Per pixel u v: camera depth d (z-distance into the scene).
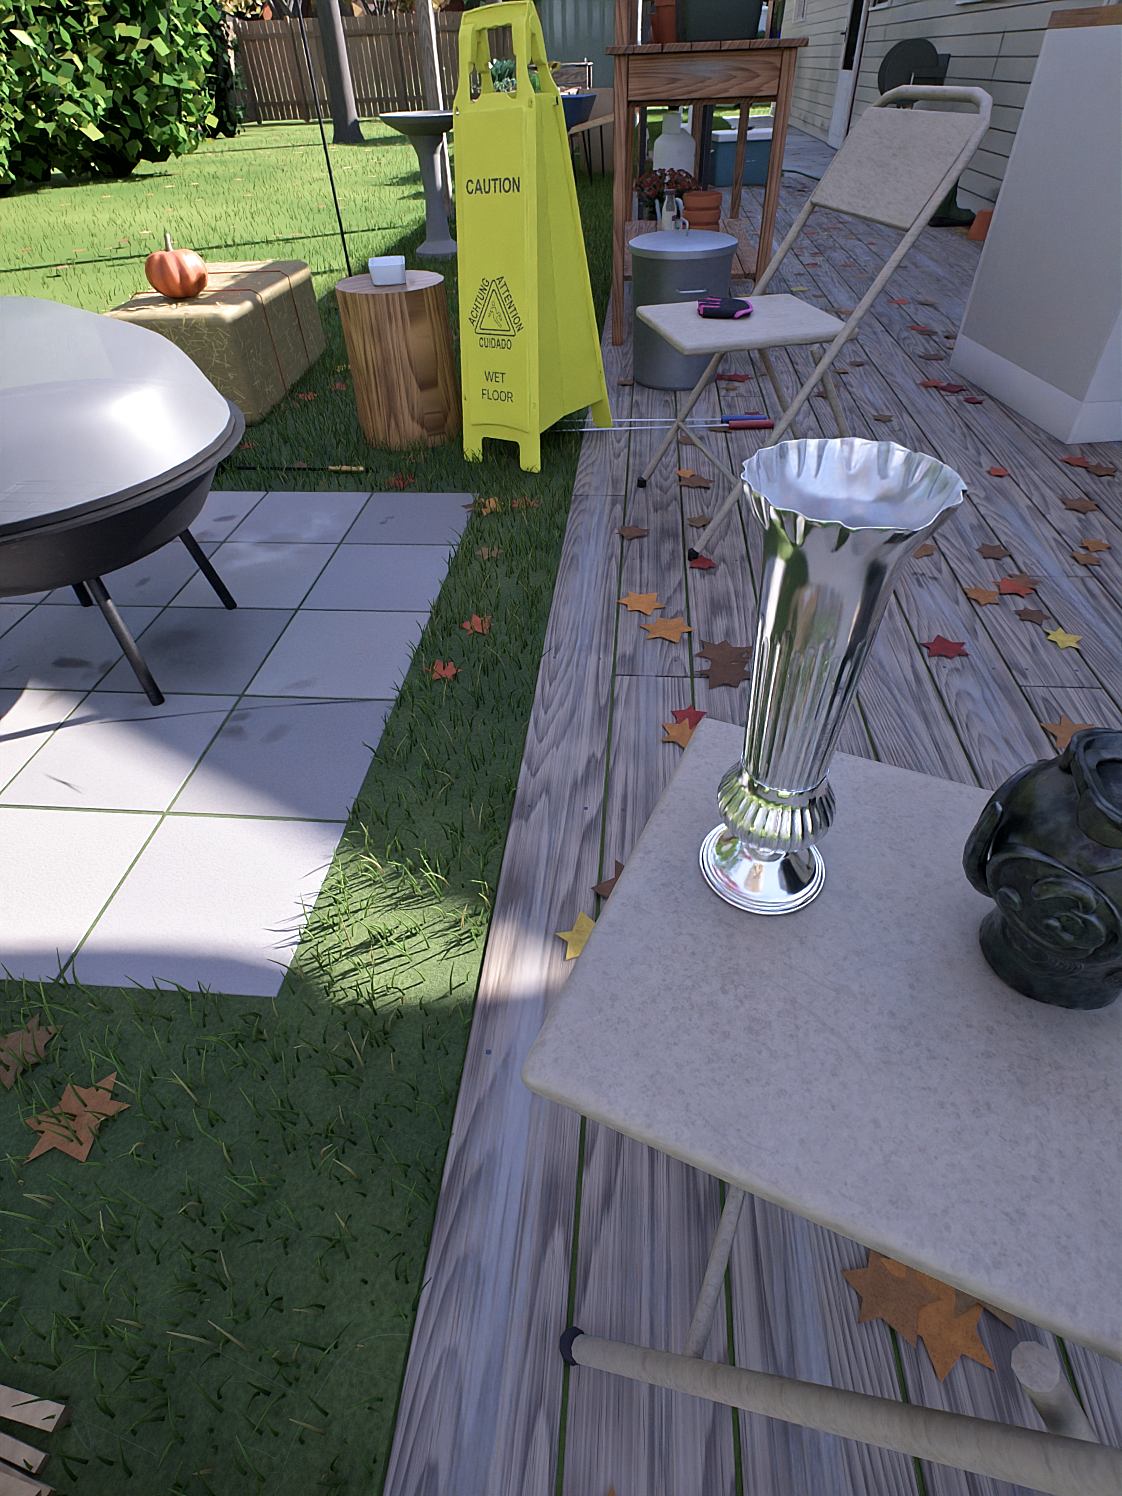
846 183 1.595
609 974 0.469
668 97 2.572
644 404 2.563
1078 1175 0.378
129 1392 0.675
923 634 1.510
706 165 5.230
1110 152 1.953
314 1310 0.701
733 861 0.512
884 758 1.249
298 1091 0.870
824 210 5.542
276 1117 0.849
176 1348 0.698
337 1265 0.742
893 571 0.340
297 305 2.797
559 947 1.003
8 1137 0.842
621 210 2.788
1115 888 0.358
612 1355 0.616
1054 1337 0.685
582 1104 0.415
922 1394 0.659
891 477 0.370
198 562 1.560
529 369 1.991
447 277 4.080
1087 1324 0.335
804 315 1.625
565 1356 0.668
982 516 1.885
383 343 2.123
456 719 1.356
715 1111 0.407
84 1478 0.635
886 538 0.310
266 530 1.937
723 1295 0.716
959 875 0.517
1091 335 2.063
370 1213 0.775
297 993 0.963
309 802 1.211
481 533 1.851
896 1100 0.408
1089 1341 0.335
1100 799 0.357
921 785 0.581
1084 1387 0.659
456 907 1.053
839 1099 0.409
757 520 0.344
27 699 1.438
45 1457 0.638
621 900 0.510
